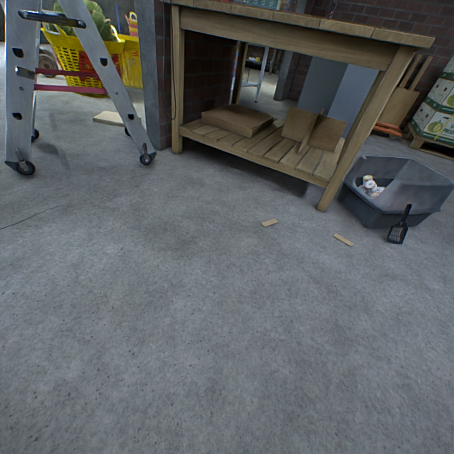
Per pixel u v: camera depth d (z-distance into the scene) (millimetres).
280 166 1306
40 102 1963
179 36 1181
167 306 739
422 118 2785
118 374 580
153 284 792
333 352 709
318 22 878
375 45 869
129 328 669
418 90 3159
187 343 663
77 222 959
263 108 3108
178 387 579
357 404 612
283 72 3415
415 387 668
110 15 5189
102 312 692
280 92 3577
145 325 683
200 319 723
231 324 727
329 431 559
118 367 592
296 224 1191
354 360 700
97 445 481
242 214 1184
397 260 1096
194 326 703
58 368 571
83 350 609
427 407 633
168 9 1191
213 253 946
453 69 2529
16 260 780
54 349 600
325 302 847
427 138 2620
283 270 934
